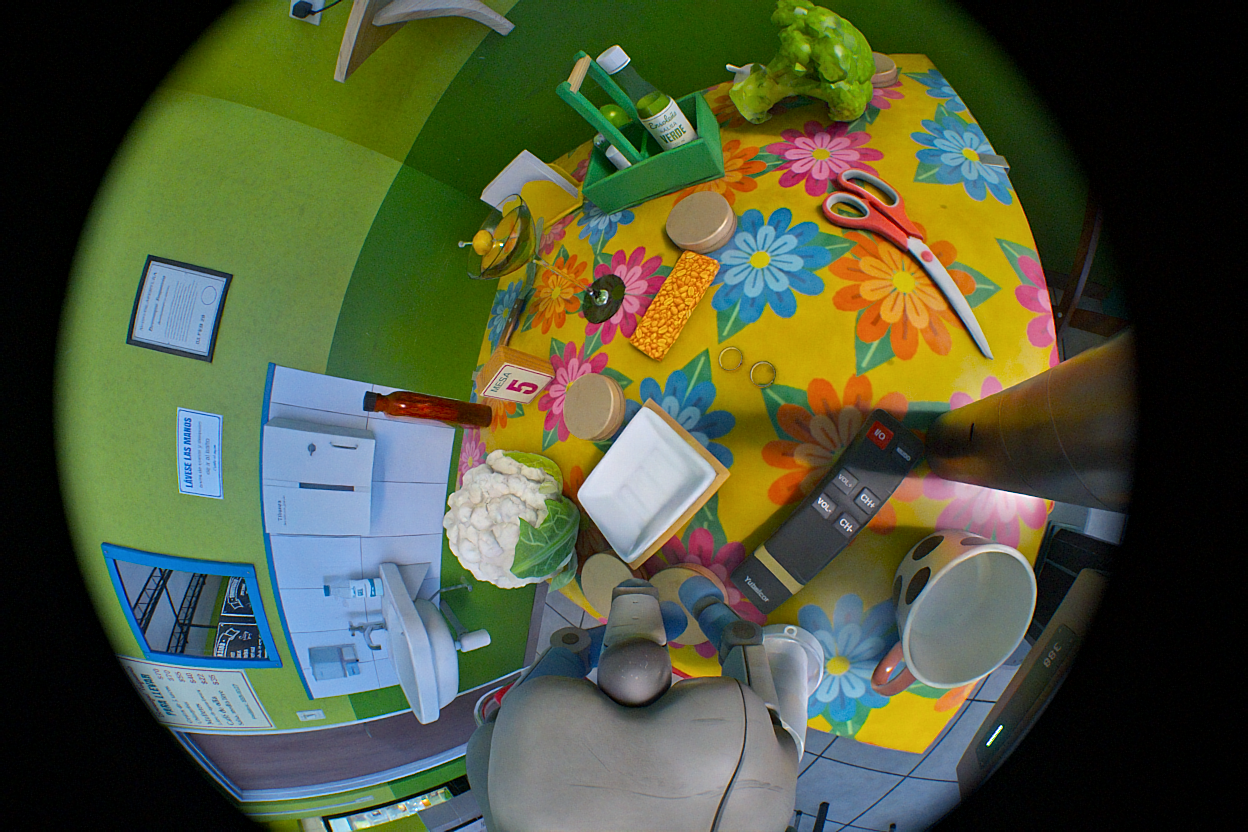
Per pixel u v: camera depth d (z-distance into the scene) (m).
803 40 0.101
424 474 0.883
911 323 0.148
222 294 0.357
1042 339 0.062
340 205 0.553
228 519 0.403
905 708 0.078
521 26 0.257
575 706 0.050
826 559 0.155
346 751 0.526
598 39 0.286
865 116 0.152
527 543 0.253
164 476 0.249
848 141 0.172
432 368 0.875
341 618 0.639
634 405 0.313
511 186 0.408
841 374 0.186
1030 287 0.065
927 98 0.091
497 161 0.664
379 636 0.737
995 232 0.083
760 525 0.211
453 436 0.951
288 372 0.541
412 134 0.528
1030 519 0.059
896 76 0.104
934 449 0.117
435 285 0.834
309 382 0.590
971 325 0.109
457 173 0.716
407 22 0.199
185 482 0.303
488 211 0.909
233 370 0.420
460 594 1.012
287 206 0.437
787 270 0.222
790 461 0.205
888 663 0.101
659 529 0.218
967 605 0.078
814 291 0.205
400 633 0.701
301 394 0.576
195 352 0.323
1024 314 0.073
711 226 0.255
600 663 0.065
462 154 0.630
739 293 0.252
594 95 0.424
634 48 0.297
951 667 0.054
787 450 0.208
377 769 0.606
